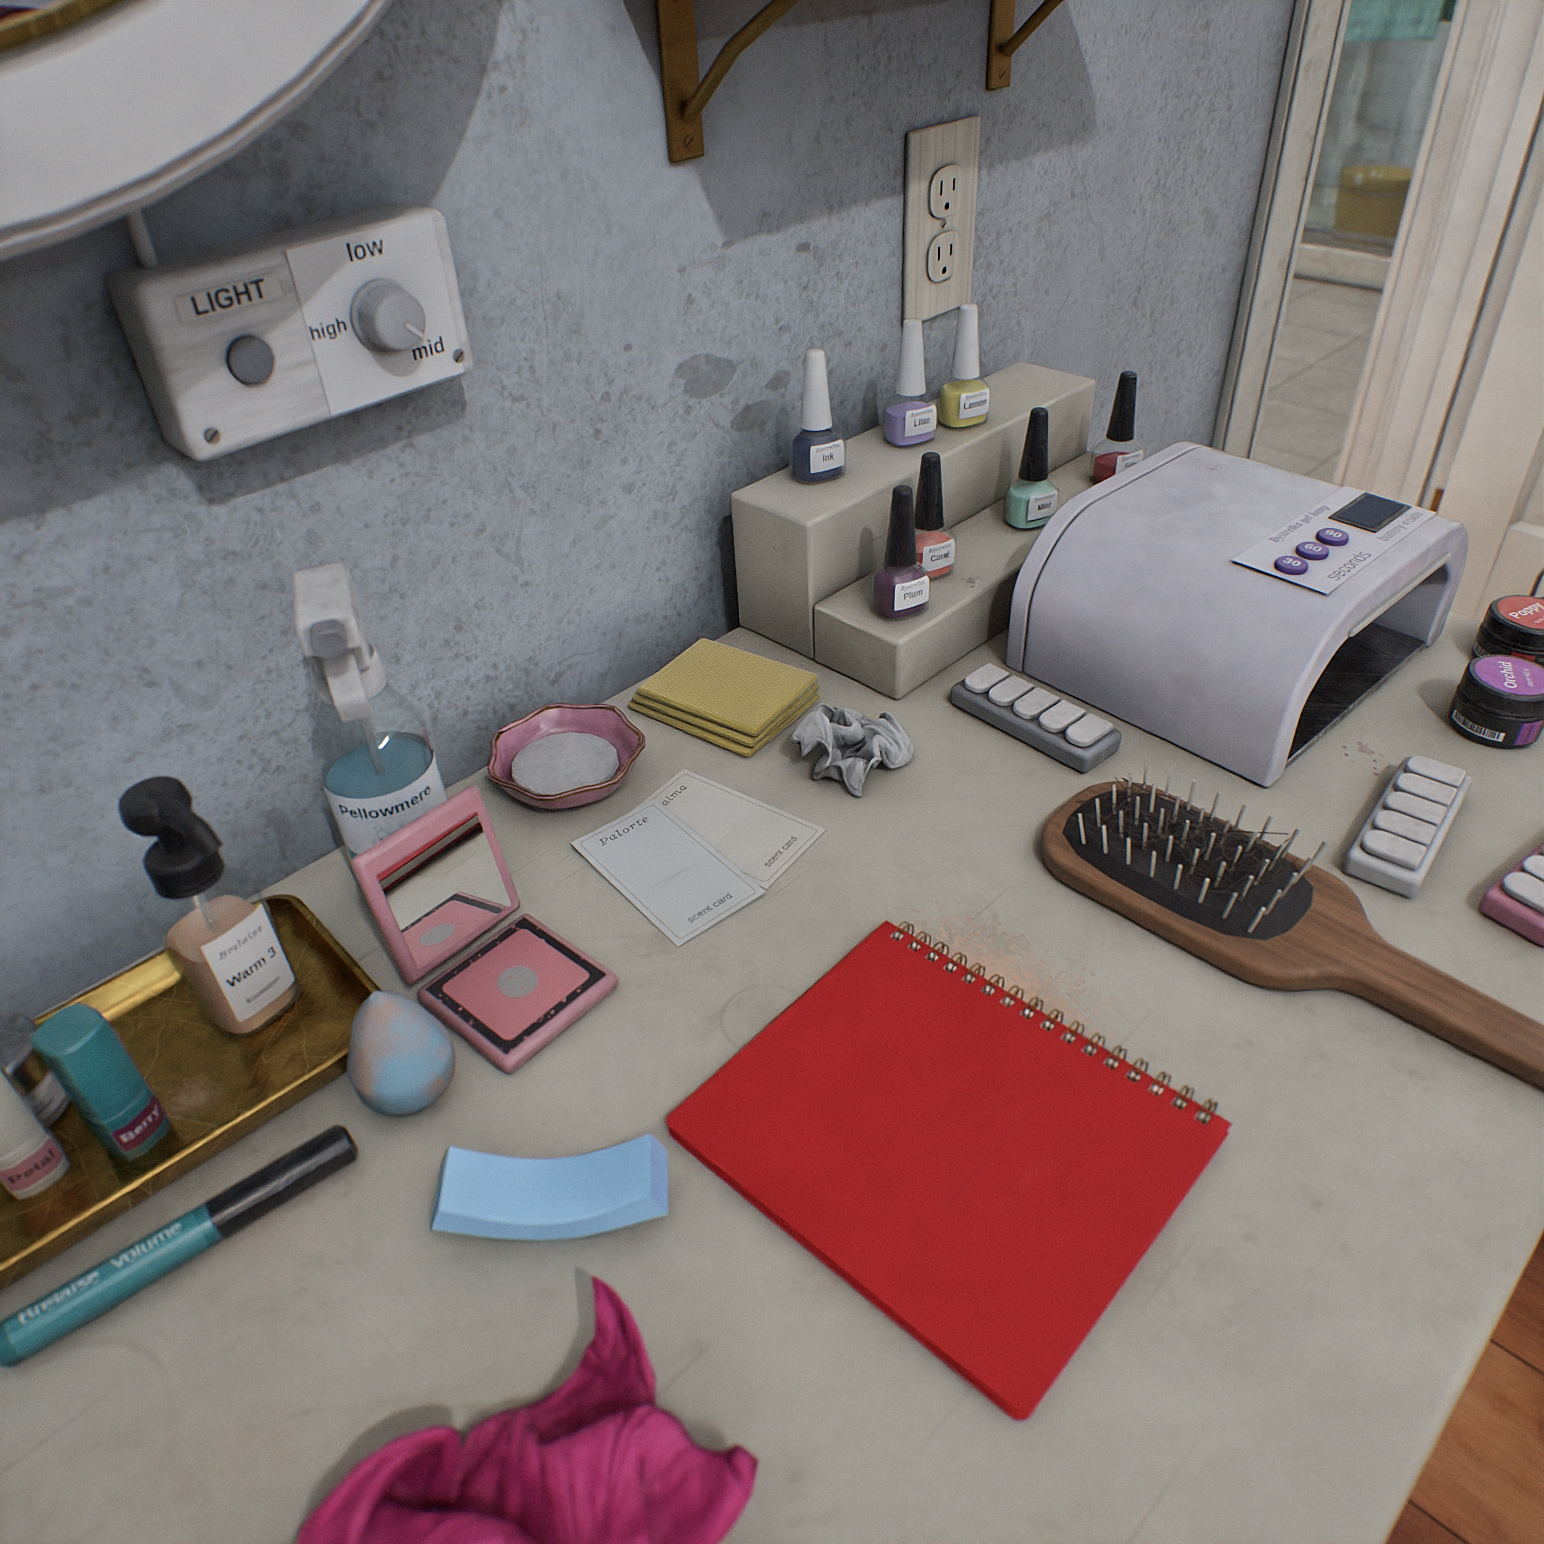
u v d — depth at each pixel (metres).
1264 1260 0.378
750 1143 0.415
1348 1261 0.376
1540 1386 1.045
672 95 0.552
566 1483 0.307
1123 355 0.968
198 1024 0.477
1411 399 1.897
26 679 0.457
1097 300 0.904
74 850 0.500
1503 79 1.605
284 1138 0.435
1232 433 1.150
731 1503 0.304
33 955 0.506
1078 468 0.784
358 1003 0.478
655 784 0.596
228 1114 0.440
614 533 0.648
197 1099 0.447
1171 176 0.906
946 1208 0.390
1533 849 0.525
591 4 0.507
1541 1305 1.104
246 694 0.528
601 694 0.693
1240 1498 0.323
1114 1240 0.377
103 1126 0.413
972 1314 0.361
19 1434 0.352
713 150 0.587
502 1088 0.449
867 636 0.634
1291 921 0.479
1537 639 0.612
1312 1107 0.423
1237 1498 0.323
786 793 0.584
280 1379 0.363
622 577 0.666
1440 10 3.148
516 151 0.512
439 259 0.472
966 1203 0.391
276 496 0.500
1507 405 1.761
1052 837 0.529
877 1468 0.334
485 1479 0.326
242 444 0.447
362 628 0.457
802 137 0.625
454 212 0.503
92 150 0.300
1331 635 0.531
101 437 0.440
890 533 0.614
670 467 0.657
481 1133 0.433
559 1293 0.382
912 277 0.729
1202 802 0.563
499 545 0.595
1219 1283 0.373
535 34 0.495
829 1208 0.393
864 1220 0.389
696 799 0.583
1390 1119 0.417
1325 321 3.449
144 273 0.408
